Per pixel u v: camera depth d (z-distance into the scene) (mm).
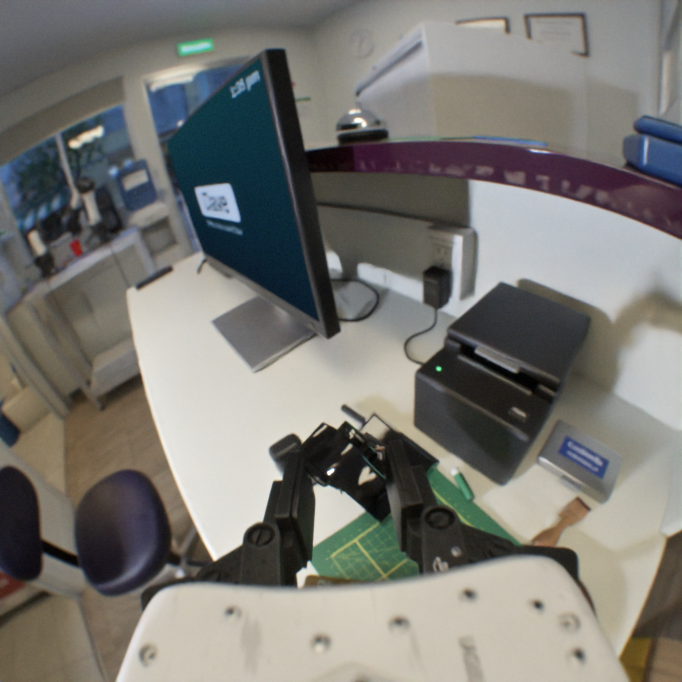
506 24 985
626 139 157
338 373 475
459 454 318
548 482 276
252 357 520
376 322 565
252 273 463
